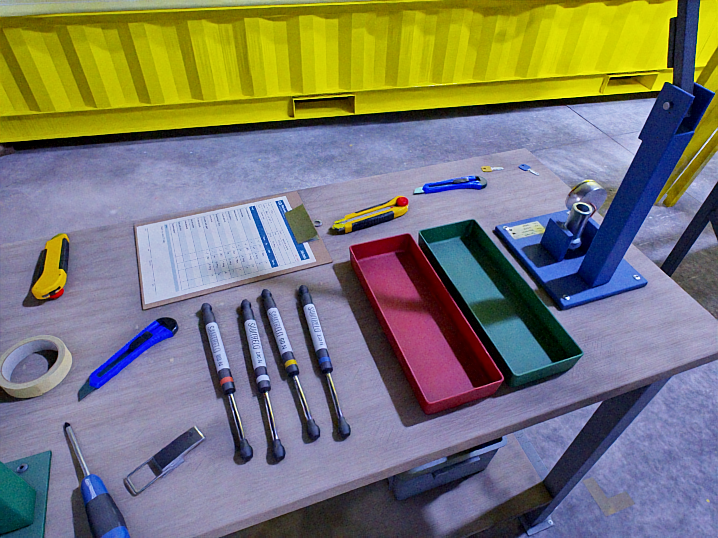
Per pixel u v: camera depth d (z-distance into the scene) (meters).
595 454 1.072
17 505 0.530
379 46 2.709
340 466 0.617
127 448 0.627
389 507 1.227
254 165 2.701
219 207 0.982
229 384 0.678
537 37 2.829
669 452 1.575
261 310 0.797
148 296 0.808
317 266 0.873
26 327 0.761
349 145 2.876
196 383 0.697
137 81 2.561
